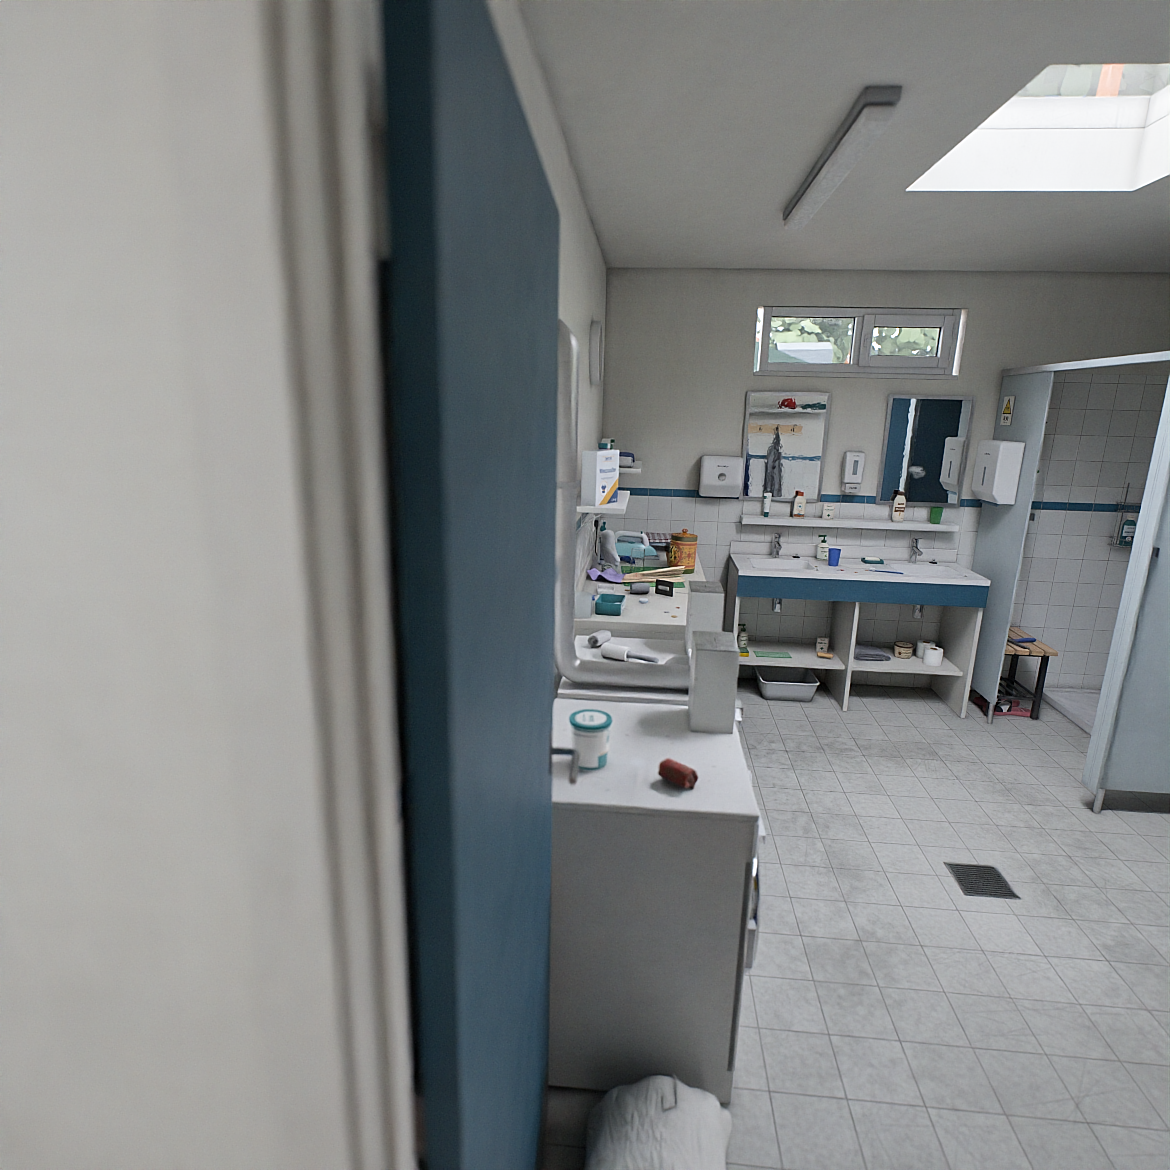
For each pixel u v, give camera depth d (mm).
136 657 436
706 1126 1611
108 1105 530
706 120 2056
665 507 4569
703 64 1723
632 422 4459
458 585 592
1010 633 4404
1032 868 2845
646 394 4410
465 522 609
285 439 385
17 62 359
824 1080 1919
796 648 4611
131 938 490
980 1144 1760
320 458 403
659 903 1704
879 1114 1830
